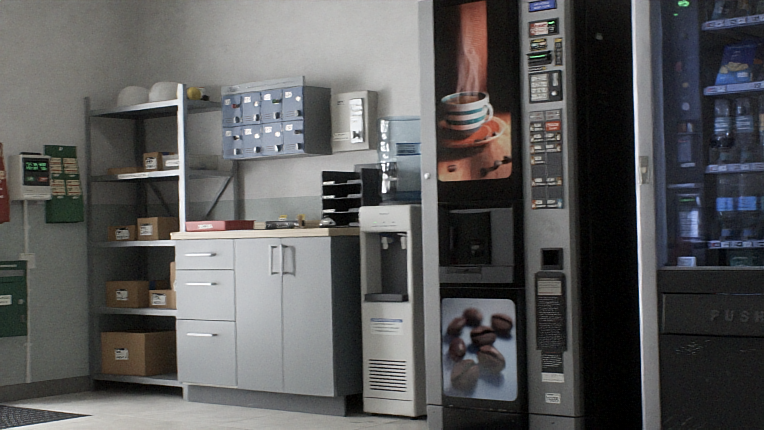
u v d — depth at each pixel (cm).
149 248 765.4
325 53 673.9
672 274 440.7
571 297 479.1
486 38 501.2
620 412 501.7
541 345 487.1
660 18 450.3
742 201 445.8
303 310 612.3
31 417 629.6
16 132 704.6
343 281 607.2
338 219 646.9
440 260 515.2
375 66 651.7
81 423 604.0
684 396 437.9
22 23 709.8
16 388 698.4
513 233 492.1
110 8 757.1
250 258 635.6
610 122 502.6
